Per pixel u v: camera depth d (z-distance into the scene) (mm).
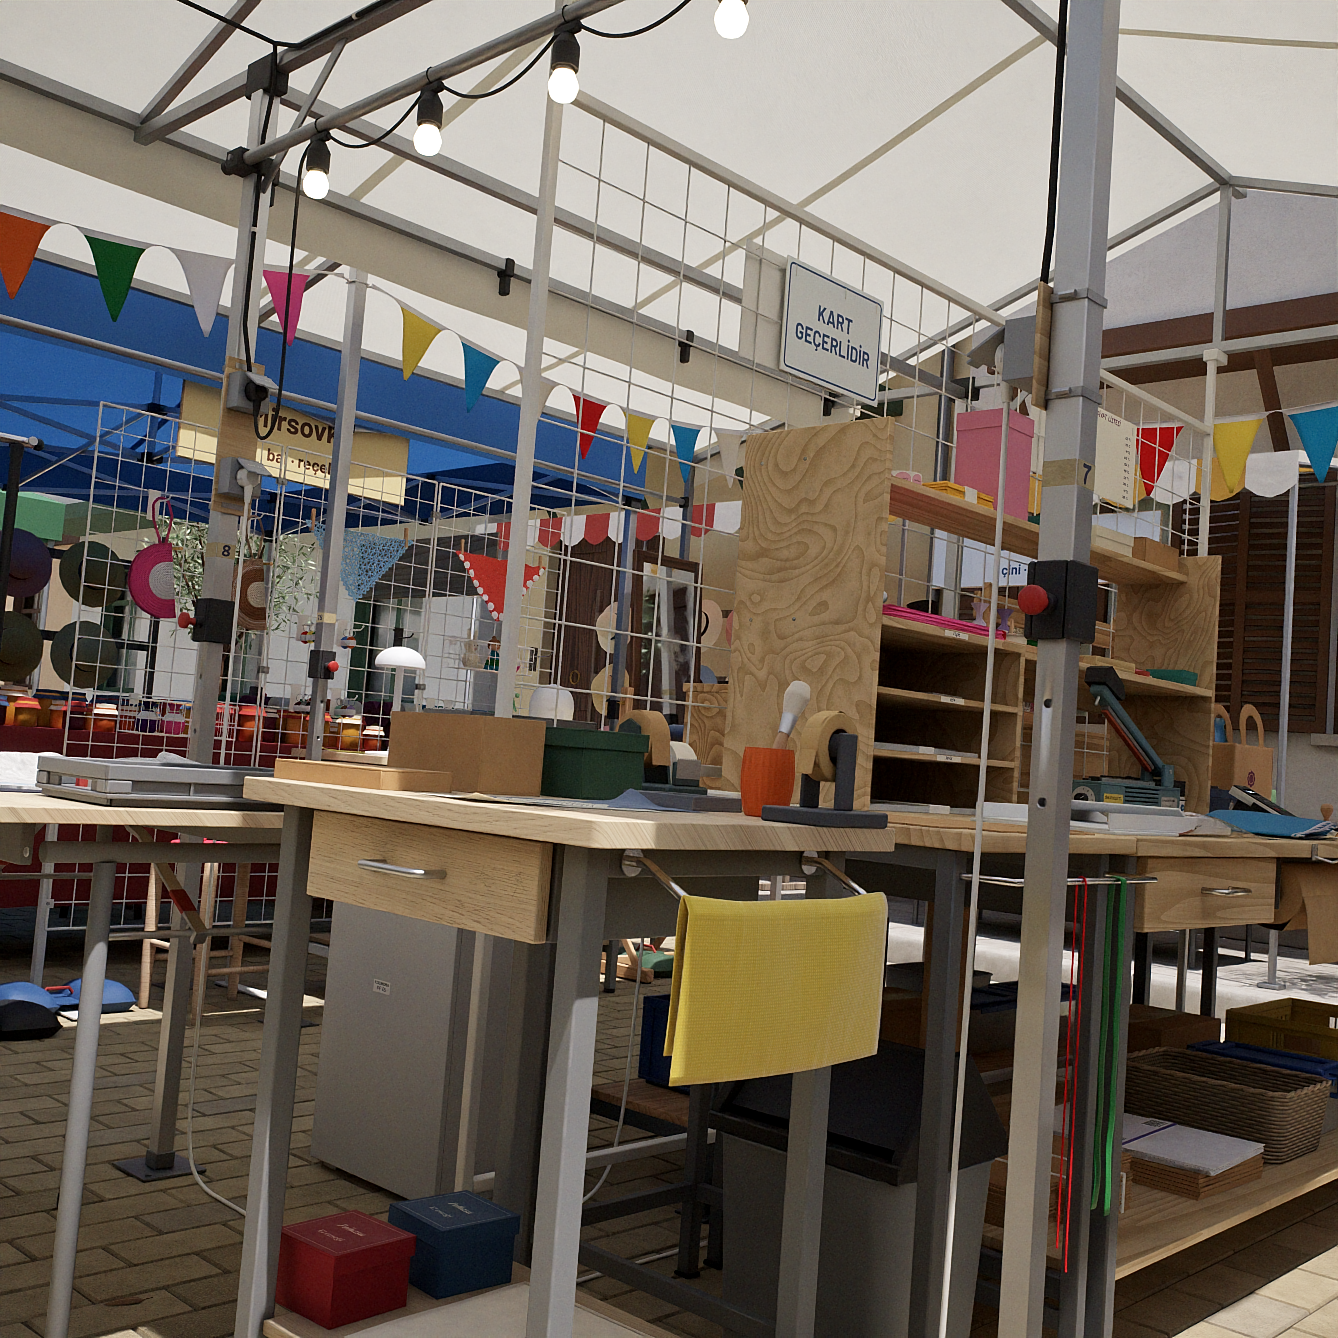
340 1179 2610
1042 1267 1411
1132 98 3537
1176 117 3649
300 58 2629
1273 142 3597
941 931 1587
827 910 1341
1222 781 3538
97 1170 2545
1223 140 3711
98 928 1672
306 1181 2573
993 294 4429
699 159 2393
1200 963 6007
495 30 3000
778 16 3097
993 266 4260
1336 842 2424
